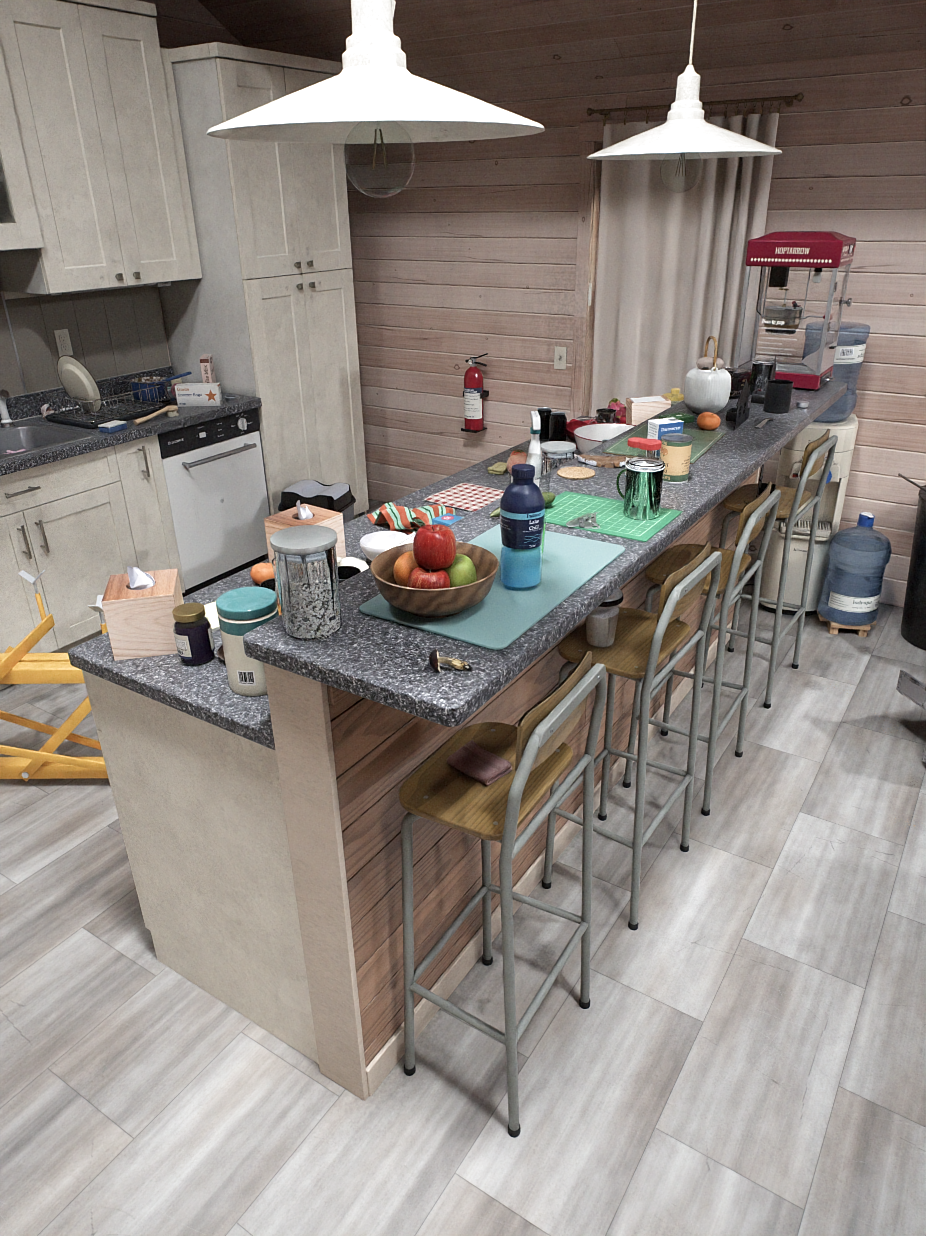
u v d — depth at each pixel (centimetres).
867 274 358.1
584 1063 194.0
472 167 434.4
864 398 376.8
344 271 443.6
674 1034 200.3
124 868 253.2
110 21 338.8
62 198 339.8
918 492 379.5
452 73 409.9
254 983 196.8
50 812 277.1
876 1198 167.0
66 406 395.8
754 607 273.3
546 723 141.7
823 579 388.0
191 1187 171.0
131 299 412.5
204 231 393.3
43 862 256.1
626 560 171.2
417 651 138.3
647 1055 195.5
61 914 237.2
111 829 269.0
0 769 286.0
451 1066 193.8
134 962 221.8
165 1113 184.9
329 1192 169.7
